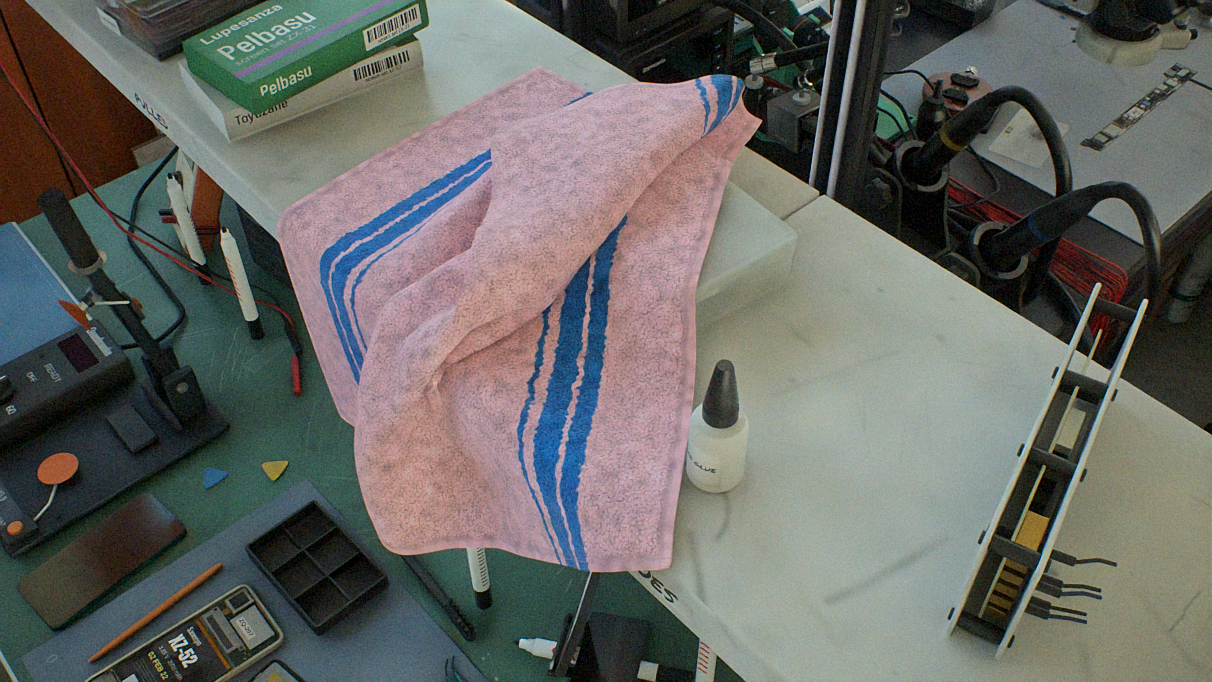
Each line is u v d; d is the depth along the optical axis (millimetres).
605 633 1020
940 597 597
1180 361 2280
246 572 1076
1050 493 603
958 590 600
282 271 1318
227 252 1194
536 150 782
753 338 727
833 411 685
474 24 989
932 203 1333
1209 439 667
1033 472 652
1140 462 656
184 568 1079
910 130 1464
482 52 958
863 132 1121
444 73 937
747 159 854
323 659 1013
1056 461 561
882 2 1015
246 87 836
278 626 1029
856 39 1037
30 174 1916
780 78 1617
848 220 805
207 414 1197
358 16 894
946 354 716
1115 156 1500
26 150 1888
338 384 891
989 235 1188
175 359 1193
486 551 1093
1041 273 1207
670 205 757
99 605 1055
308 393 1233
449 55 956
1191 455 659
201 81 884
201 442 1174
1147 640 578
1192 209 1429
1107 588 599
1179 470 652
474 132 875
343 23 887
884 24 1039
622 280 718
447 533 783
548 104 899
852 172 1150
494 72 937
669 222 745
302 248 798
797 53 1257
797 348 721
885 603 595
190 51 871
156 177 1494
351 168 852
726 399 598
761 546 620
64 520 1105
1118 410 683
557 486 654
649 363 699
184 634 1025
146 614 1045
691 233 737
